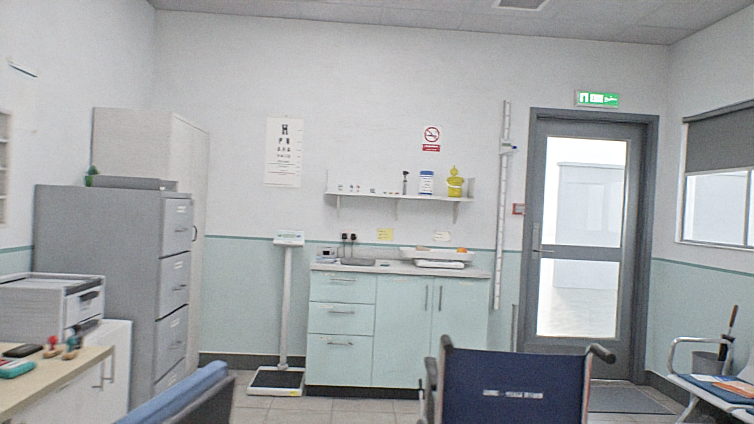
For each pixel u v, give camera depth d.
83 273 2.443
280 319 3.816
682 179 3.740
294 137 3.798
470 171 3.870
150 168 2.948
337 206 3.726
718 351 3.041
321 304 3.284
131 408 2.460
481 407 1.548
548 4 3.293
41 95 2.454
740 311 3.087
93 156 2.933
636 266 3.999
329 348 3.289
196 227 3.536
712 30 3.465
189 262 2.885
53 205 2.434
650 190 3.925
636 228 4.009
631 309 4.014
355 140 3.828
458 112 3.862
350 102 3.824
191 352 3.577
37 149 2.446
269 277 3.810
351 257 3.755
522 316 3.890
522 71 3.881
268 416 3.005
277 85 3.798
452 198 3.663
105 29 3.037
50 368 1.549
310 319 3.282
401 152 3.845
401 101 3.841
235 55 3.782
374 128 3.834
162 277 2.475
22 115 2.320
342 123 3.823
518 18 3.554
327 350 3.289
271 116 3.790
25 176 2.367
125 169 2.942
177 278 2.695
